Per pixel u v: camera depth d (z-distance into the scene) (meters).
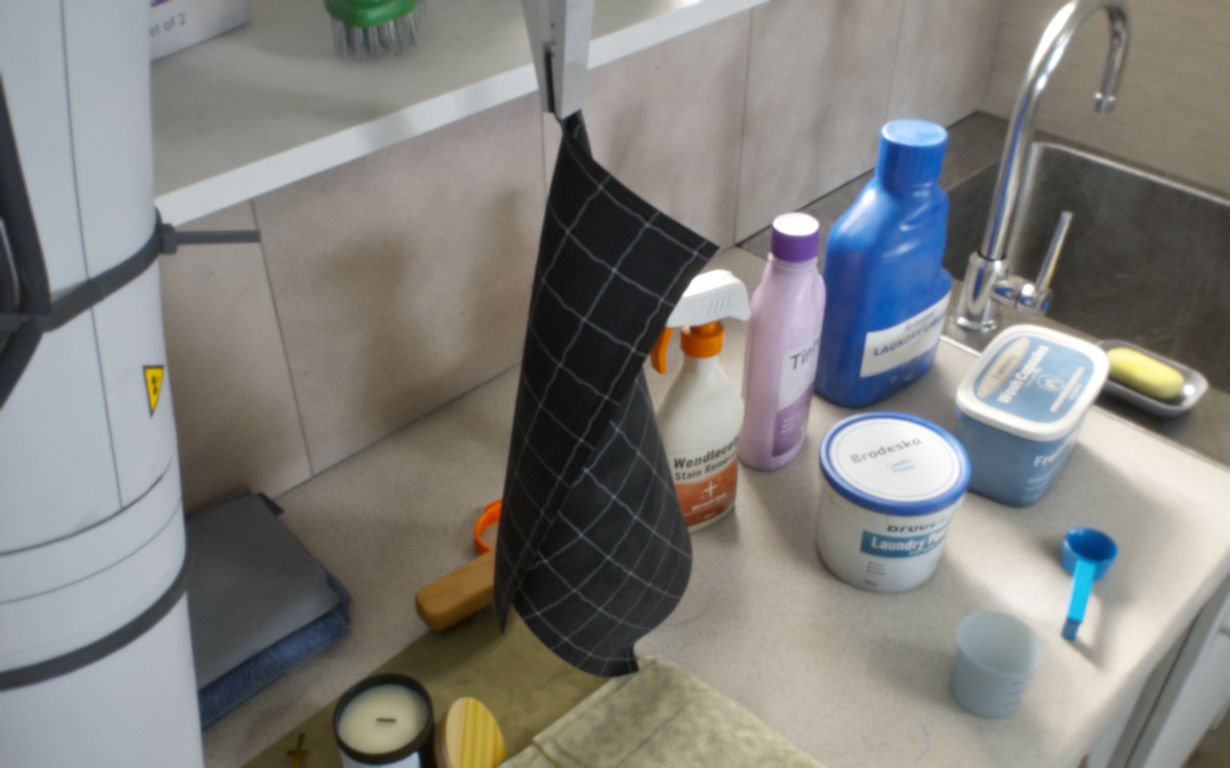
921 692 0.851
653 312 0.628
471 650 0.885
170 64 0.691
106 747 0.309
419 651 0.885
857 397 1.108
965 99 1.636
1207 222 1.484
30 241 0.224
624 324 0.628
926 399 1.134
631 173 1.180
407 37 0.709
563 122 0.587
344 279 0.971
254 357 0.940
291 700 0.851
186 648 0.338
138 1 0.246
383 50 0.705
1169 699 1.210
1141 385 1.111
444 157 0.990
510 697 0.849
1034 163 1.614
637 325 0.630
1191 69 1.446
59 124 0.232
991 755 0.807
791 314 0.948
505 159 1.043
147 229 0.272
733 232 1.365
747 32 1.213
